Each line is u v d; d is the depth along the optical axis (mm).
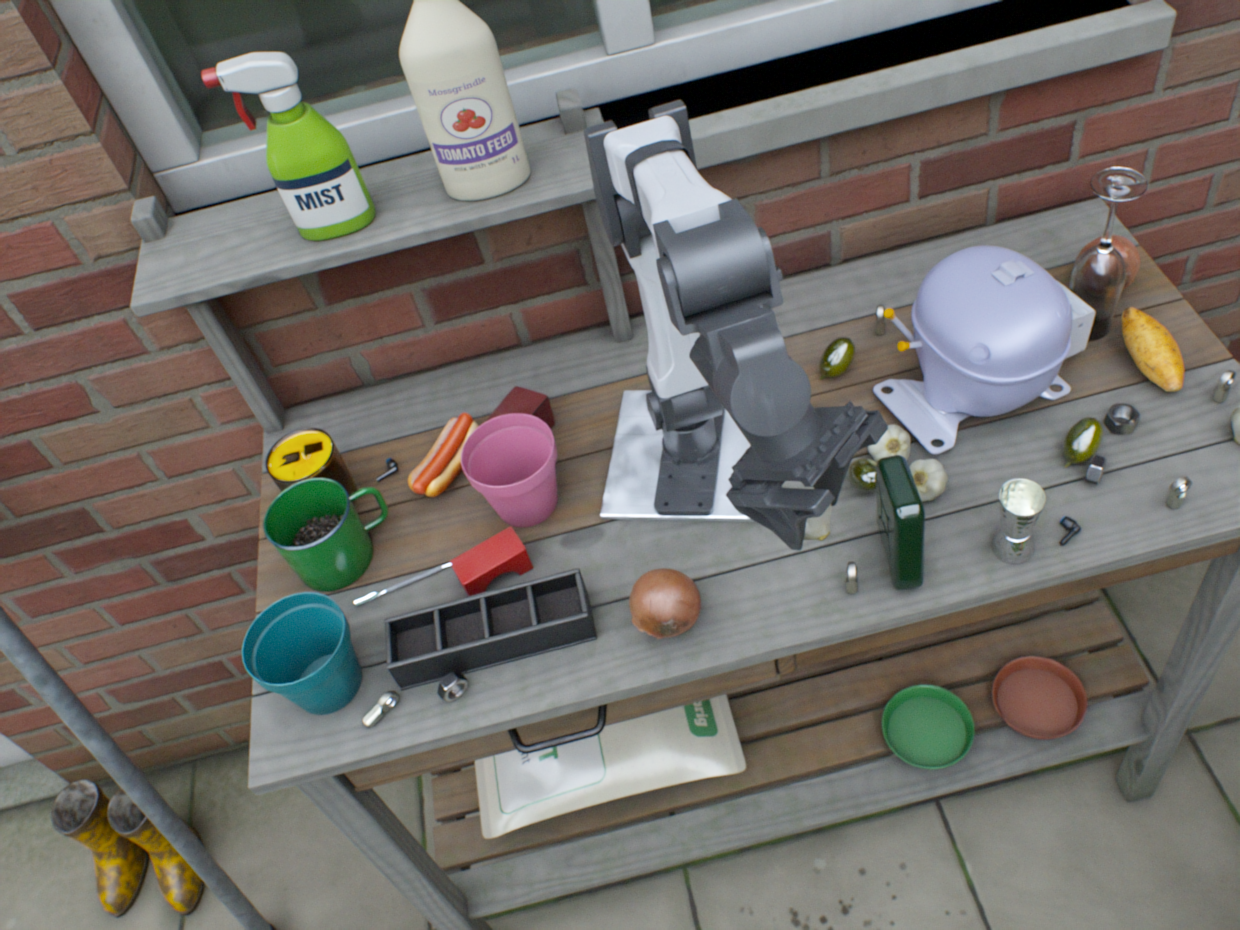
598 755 1659
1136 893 1702
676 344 1108
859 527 1204
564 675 1144
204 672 1921
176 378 1424
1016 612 1796
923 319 1218
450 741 1131
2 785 2149
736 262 757
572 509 1286
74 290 1296
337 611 1144
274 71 1021
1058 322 1145
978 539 1170
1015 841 1781
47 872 2023
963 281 1196
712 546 1220
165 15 2455
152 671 1889
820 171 1385
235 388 1457
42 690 1392
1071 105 1387
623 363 1431
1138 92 1393
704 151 1287
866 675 1766
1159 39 1298
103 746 1480
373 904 1885
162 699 1957
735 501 865
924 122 1361
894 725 1701
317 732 1148
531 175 1169
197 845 1660
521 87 1304
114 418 1453
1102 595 2041
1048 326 1141
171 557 1681
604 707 1192
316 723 1155
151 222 1187
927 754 1662
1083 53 1291
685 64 1325
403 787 2018
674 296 769
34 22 1084
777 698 1765
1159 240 1599
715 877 1821
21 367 1363
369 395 1470
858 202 1434
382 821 1325
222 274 1143
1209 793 1781
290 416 1468
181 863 1919
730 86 1323
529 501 1232
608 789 1646
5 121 1130
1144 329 1256
